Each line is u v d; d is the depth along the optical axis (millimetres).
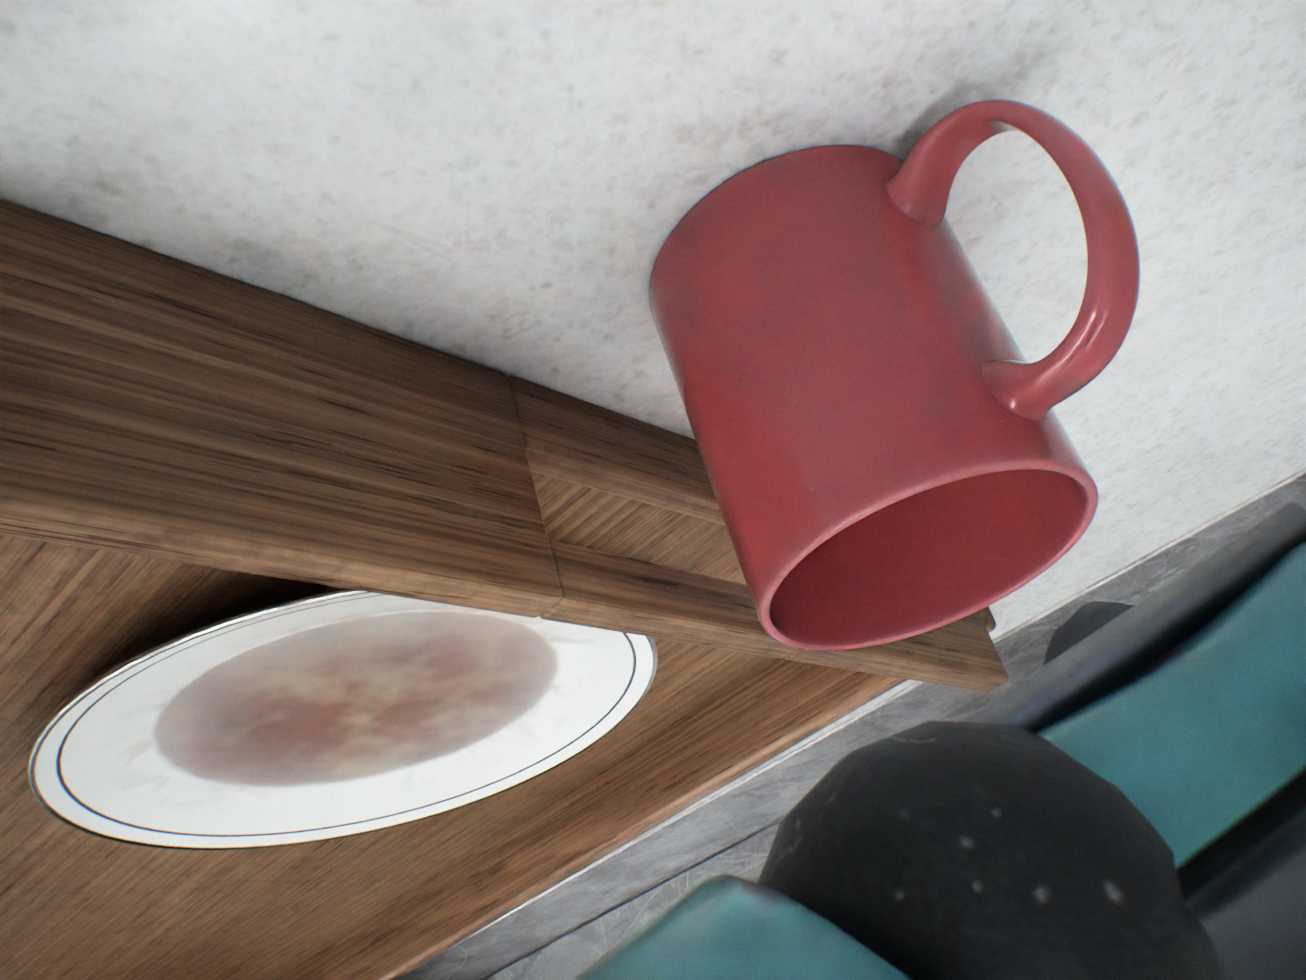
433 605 374
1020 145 302
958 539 302
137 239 249
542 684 456
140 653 366
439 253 276
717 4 240
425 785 497
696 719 546
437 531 264
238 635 347
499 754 493
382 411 274
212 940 633
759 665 524
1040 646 653
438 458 278
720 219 278
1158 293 380
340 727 436
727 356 266
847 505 234
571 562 292
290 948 689
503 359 315
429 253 275
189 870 536
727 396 264
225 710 397
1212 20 284
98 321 230
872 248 262
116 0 206
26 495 198
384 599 352
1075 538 273
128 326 235
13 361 211
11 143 223
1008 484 294
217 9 212
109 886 524
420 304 289
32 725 385
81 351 223
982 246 333
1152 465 491
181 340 242
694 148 271
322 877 598
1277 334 425
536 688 456
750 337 262
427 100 240
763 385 256
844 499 235
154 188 240
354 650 388
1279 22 291
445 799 506
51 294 226
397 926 665
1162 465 494
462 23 227
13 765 404
